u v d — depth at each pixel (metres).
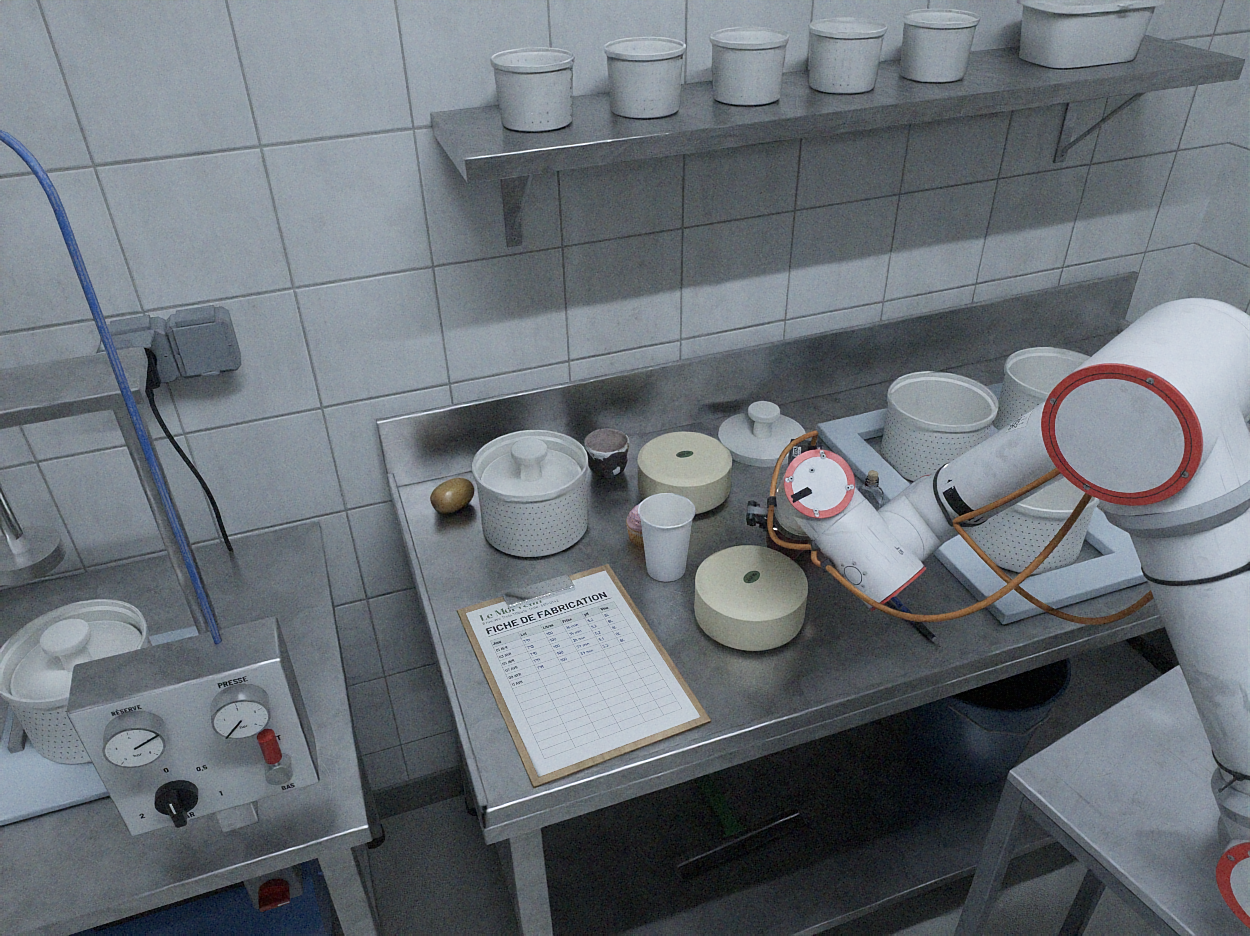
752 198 1.539
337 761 1.182
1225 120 1.790
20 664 1.181
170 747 0.982
